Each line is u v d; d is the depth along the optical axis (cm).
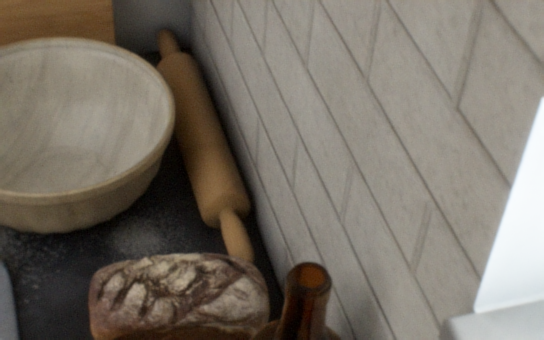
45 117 112.6
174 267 88.9
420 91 58.3
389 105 63.6
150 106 107.9
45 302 97.4
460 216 55.5
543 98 44.8
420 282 63.0
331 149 77.1
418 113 59.1
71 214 95.2
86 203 94.5
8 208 93.9
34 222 95.5
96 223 99.2
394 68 61.7
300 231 90.0
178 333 88.1
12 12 112.6
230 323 87.9
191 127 110.6
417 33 57.5
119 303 86.7
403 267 65.6
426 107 57.8
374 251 70.8
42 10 113.6
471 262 55.0
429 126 57.8
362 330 76.4
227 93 112.0
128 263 90.7
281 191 94.6
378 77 64.7
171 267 88.6
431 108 57.1
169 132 99.3
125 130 111.4
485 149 51.2
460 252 56.3
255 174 104.4
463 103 52.9
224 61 110.9
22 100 111.4
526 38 45.4
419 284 63.2
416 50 58.0
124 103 111.5
